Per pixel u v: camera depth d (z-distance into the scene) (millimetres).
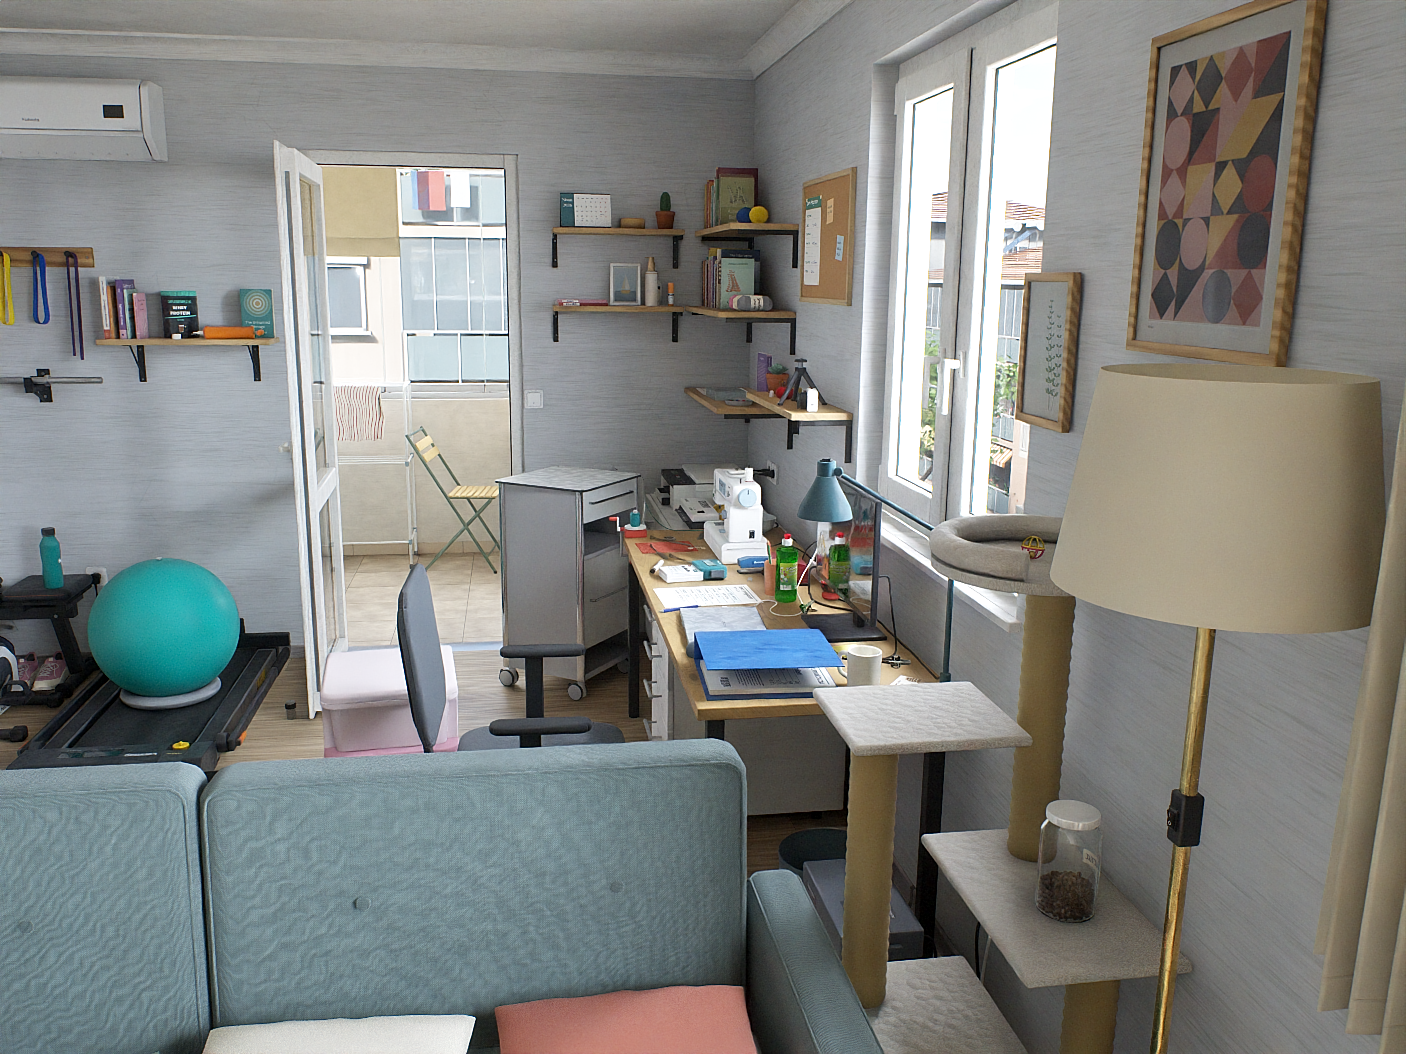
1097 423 1350
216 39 4522
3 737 4174
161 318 4769
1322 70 1497
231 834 1855
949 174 2947
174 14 4151
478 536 7135
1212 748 1775
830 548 3242
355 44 4605
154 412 4843
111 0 3940
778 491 4686
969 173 2818
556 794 1934
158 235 4700
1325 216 1499
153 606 4157
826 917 2491
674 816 1967
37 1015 1839
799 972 1836
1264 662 1646
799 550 4078
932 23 2871
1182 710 1854
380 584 6386
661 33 4414
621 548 4272
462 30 4393
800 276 4179
